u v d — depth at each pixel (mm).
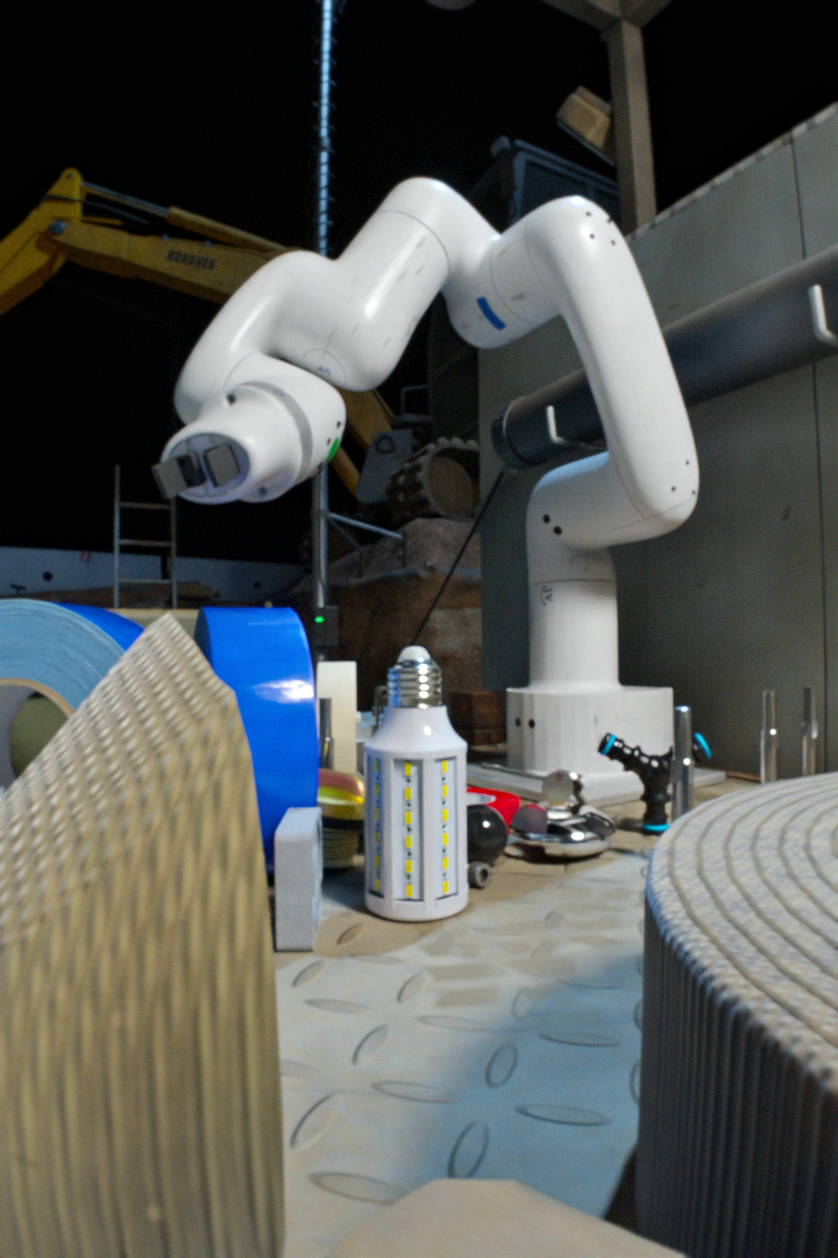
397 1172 164
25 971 87
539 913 339
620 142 1191
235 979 86
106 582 8627
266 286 523
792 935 112
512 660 1025
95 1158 82
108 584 8638
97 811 96
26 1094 83
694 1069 104
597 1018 237
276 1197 86
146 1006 85
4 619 322
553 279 534
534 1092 197
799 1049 80
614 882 382
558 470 658
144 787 95
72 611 320
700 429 730
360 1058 216
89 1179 82
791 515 639
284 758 339
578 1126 180
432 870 327
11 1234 81
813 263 525
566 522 635
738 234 679
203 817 91
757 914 123
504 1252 60
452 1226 64
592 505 602
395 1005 250
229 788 92
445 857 333
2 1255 80
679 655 757
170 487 428
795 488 635
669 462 555
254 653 352
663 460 553
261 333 531
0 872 98
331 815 395
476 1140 176
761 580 668
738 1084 90
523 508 1001
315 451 502
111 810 95
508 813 477
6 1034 84
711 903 129
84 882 90
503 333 625
